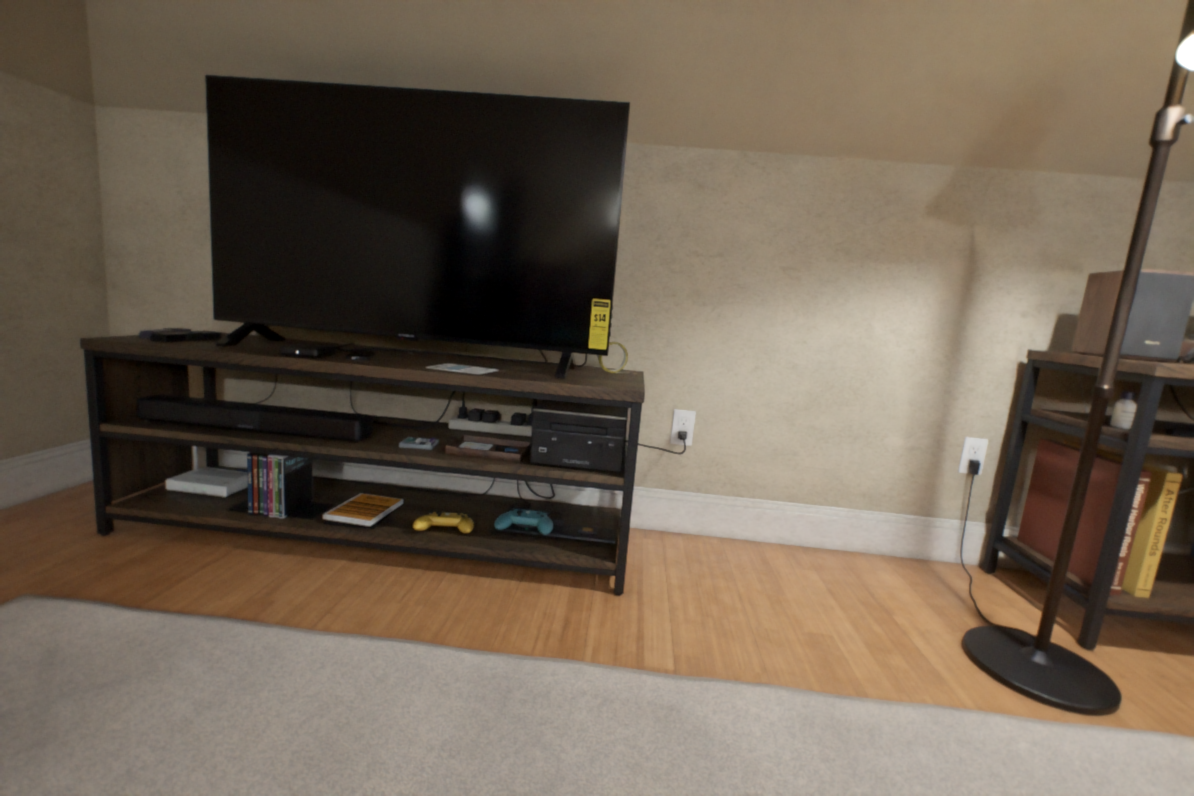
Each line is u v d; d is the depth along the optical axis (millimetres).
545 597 1338
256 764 809
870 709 1030
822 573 1591
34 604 1128
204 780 777
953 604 1476
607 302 1449
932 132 1492
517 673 1046
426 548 1392
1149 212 1043
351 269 1485
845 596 1469
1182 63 925
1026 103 1400
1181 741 1016
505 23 1372
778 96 1454
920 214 1596
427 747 865
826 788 853
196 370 1833
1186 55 917
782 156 1597
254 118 1438
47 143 1591
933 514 1735
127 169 1740
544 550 1401
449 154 1418
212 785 771
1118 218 1561
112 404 1439
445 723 916
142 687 937
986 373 1655
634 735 925
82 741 823
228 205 1480
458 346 1757
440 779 811
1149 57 1280
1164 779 927
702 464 1762
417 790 790
